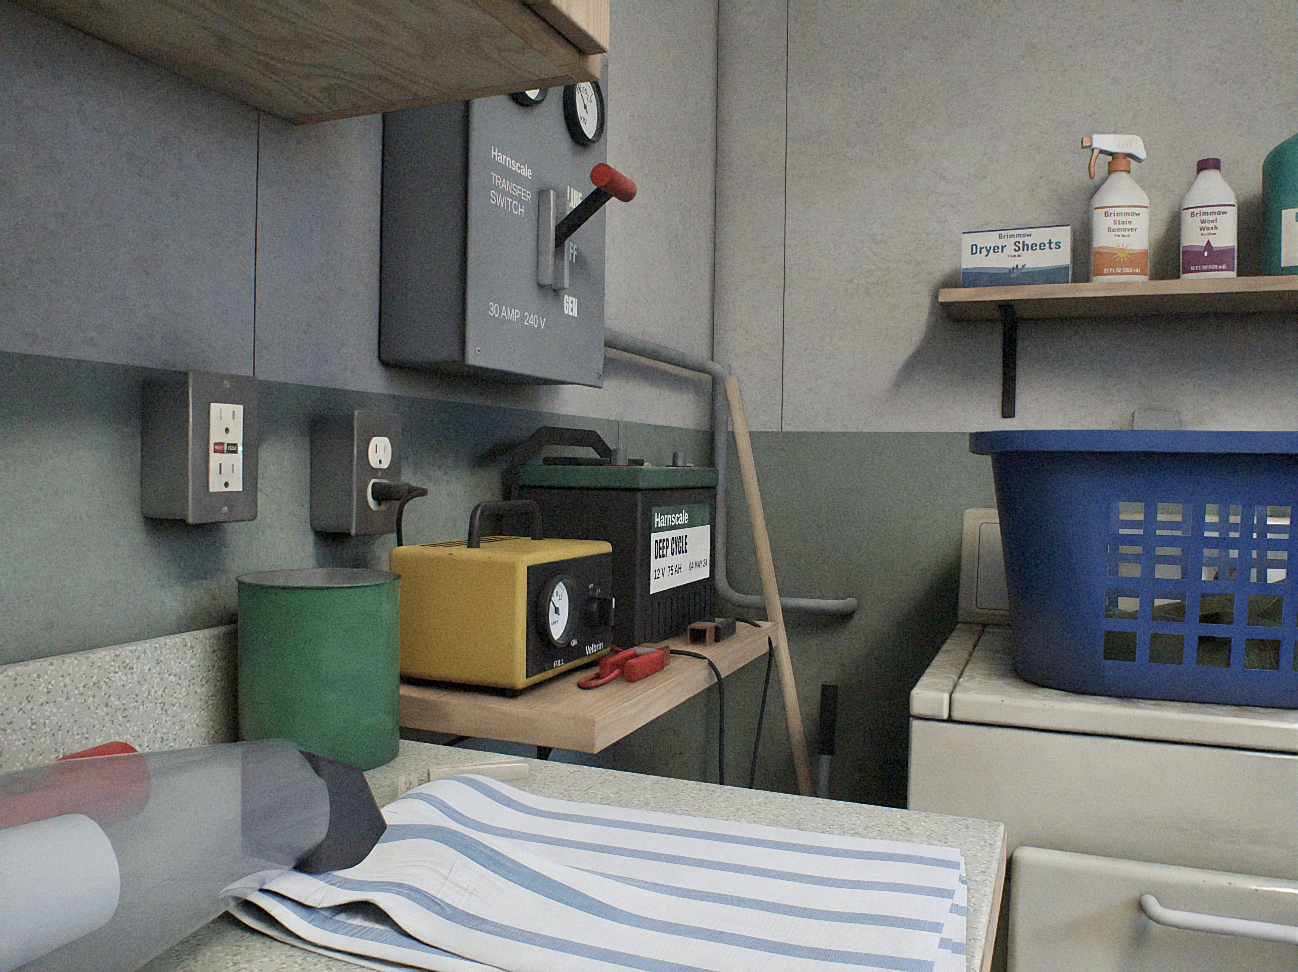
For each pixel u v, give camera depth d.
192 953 0.479
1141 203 1.582
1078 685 1.078
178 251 0.787
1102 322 1.723
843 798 1.905
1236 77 1.636
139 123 0.748
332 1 0.652
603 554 1.007
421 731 1.109
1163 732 0.999
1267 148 1.621
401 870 0.547
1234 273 1.525
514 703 0.857
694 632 1.171
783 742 1.948
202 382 0.746
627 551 1.102
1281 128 1.612
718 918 0.520
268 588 0.753
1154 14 1.681
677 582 1.203
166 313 0.779
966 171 1.804
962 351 1.812
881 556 1.872
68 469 0.702
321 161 0.937
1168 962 0.971
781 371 1.939
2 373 0.654
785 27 1.925
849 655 1.897
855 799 1.897
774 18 1.933
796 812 0.701
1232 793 0.979
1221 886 0.954
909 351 1.848
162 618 0.781
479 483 1.208
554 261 1.097
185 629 0.803
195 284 0.804
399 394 1.060
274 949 0.487
